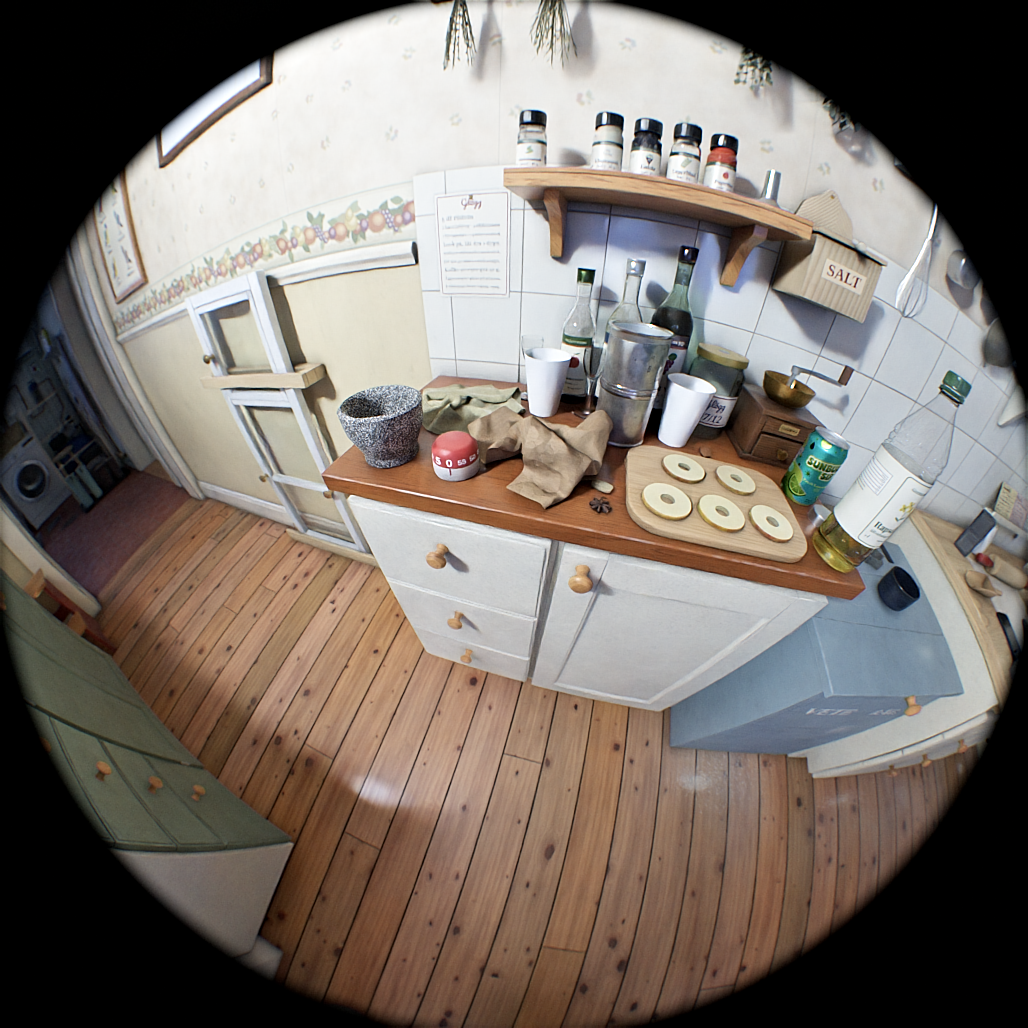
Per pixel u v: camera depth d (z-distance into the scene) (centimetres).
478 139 34.4
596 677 74.1
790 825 57.9
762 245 34.7
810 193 25.5
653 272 44.3
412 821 67.5
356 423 35.2
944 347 27.7
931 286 23.1
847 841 46.6
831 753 57.8
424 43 20.2
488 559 47.4
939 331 26.6
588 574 43.5
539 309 54.4
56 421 147.5
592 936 44.5
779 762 73.9
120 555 122.4
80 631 65.7
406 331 64.4
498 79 25.8
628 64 20.2
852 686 32.8
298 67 20.4
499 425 45.2
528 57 22.0
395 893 51.9
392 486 39.6
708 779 74.3
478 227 45.5
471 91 27.8
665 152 30.1
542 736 87.3
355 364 73.5
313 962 30.5
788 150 22.1
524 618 58.8
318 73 22.6
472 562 49.2
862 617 41.3
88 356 112.3
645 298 47.8
